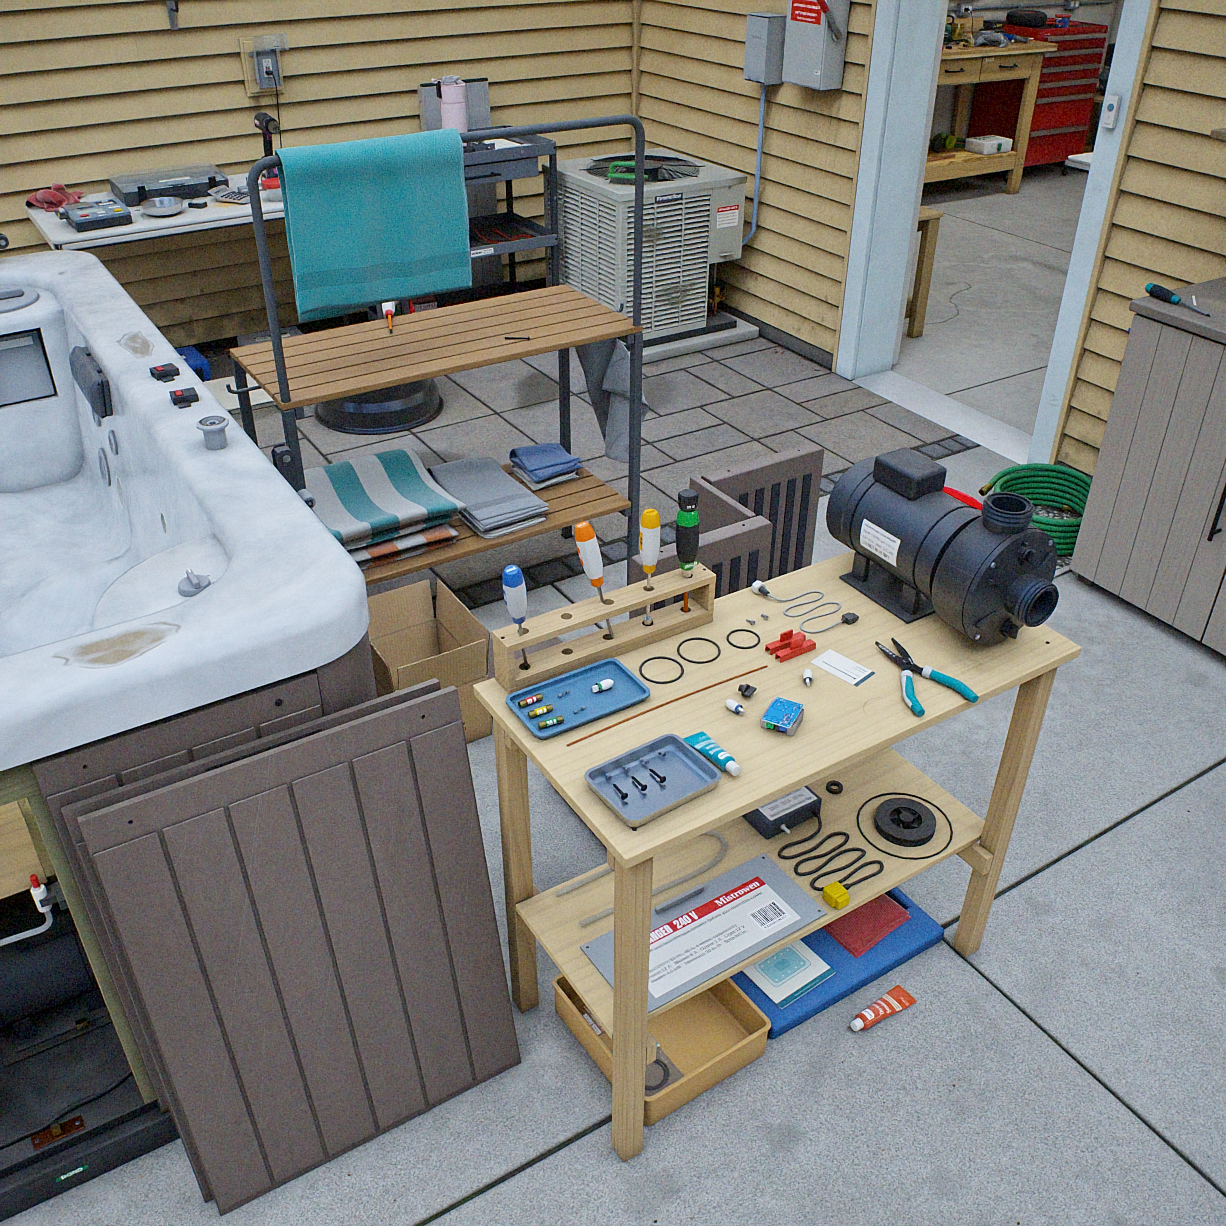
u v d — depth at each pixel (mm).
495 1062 2000
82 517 2805
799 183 4637
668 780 1571
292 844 1649
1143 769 2708
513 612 1652
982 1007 2142
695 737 1644
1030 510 1708
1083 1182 1850
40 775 1467
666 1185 1850
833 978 2157
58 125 4177
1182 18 3129
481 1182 1852
